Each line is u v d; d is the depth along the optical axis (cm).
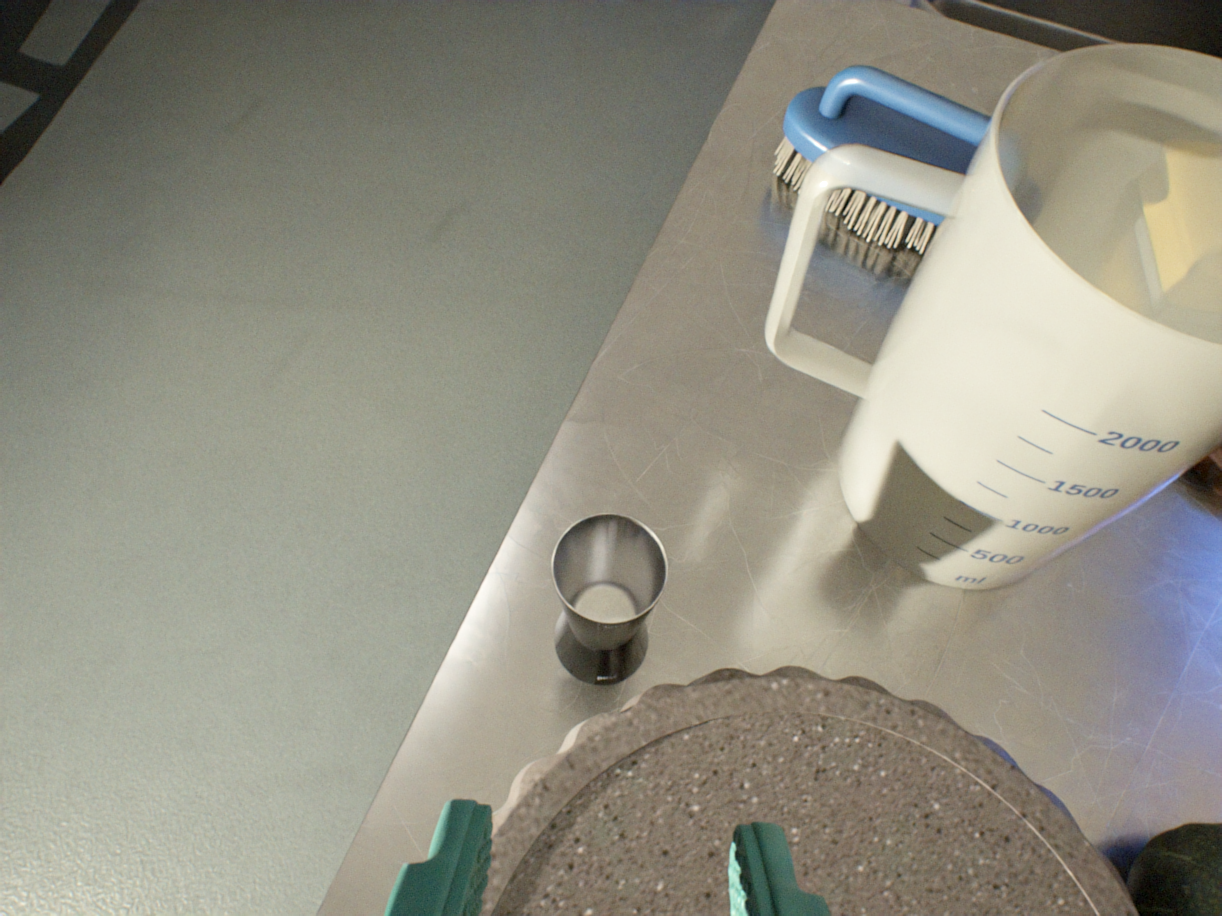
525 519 40.5
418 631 124.2
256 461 135.7
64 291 149.4
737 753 31.2
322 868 108.9
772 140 53.5
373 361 145.7
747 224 50.0
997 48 59.2
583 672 36.4
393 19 188.6
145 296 149.7
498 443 139.5
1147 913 31.2
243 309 149.4
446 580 128.1
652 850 29.5
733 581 39.6
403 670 121.4
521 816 29.7
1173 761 36.7
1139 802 35.8
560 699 36.6
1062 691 37.9
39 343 144.0
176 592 125.0
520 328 150.5
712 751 31.2
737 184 51.5
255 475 134.5
